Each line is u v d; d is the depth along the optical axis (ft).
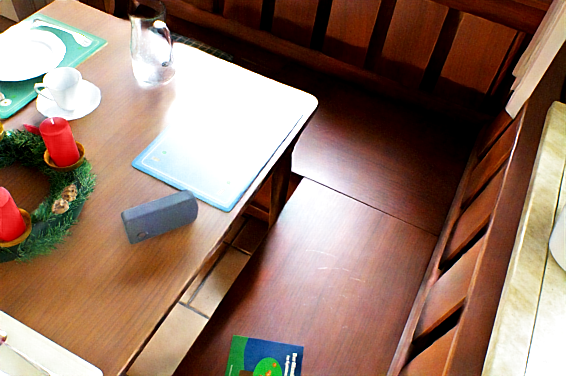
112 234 3.142
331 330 3.891
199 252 3.110
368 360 3.762
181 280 2.977
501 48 4.650
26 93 3.871
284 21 5.534
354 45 5.317
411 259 4.369
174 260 3.059
